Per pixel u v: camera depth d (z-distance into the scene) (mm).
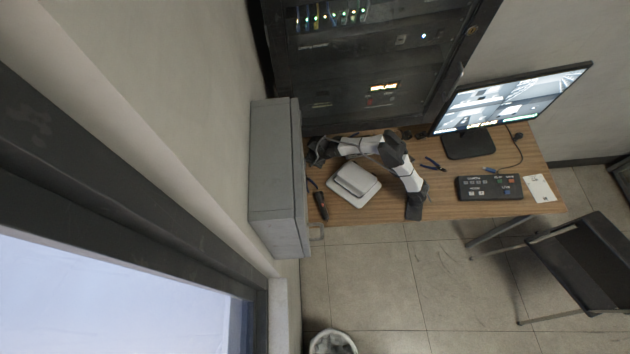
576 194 2003
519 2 1013
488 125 1300
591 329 1708
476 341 1744
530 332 1733
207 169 339
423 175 1392
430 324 1803
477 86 1071
